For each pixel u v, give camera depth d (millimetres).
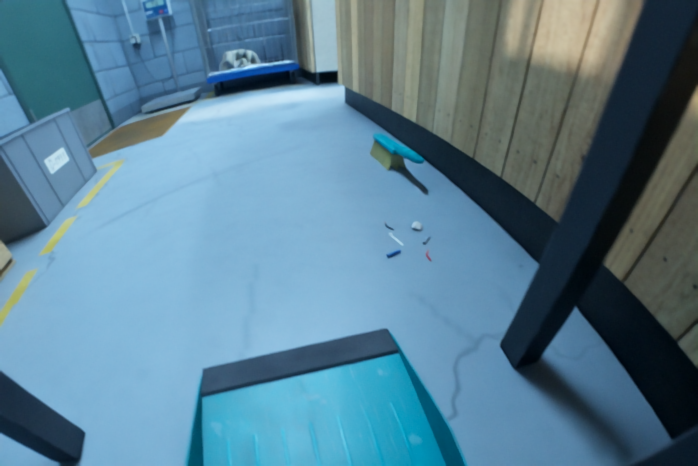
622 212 187
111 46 1596
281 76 2384
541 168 382
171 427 326
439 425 289
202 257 522
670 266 239
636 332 322
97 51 1427
